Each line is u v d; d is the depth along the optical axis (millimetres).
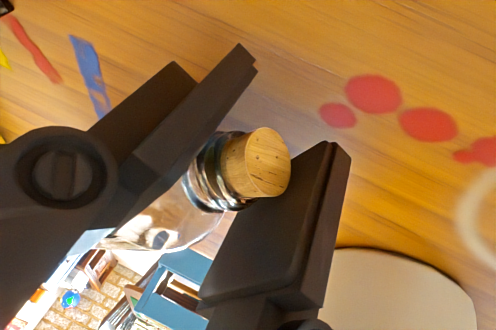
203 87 54
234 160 67
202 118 51
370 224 107
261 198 81
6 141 184
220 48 78
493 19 53
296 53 71
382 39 62
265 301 53
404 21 58
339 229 116
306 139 89
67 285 3570
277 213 68
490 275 102
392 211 98
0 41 113
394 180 88
